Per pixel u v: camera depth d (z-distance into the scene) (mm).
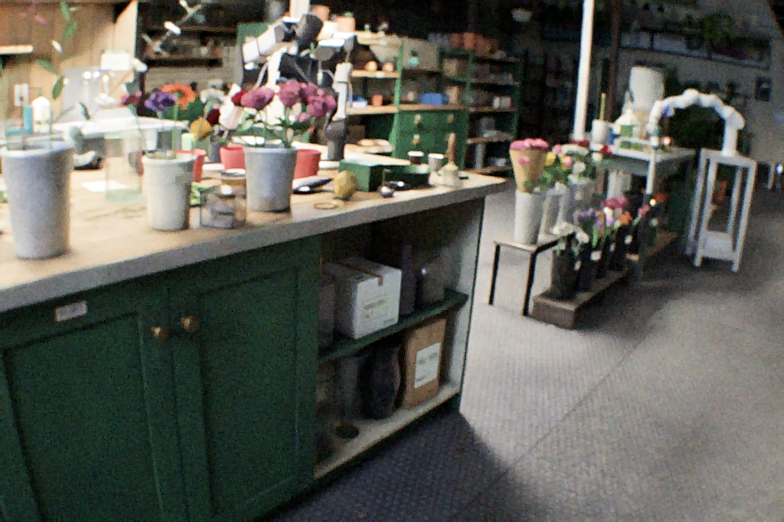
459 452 2188
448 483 2010
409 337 2157
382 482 1998
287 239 1440
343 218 1573
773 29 8671
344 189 1676
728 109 4303
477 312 3494
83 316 1108
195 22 6831
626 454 2181
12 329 992
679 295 3984
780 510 1796
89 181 1778
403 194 1822
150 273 1211
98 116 3737
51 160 1032
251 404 1532
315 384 1696
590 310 3624
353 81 6039
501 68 7844
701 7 8265
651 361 2968
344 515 1824
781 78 9638
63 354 1096
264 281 1474
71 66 3506
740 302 3903
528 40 12680
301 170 1838
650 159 3992
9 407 1010
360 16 9209
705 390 2675
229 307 1407
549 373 2821
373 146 5985
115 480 1246
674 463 2115
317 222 1504
